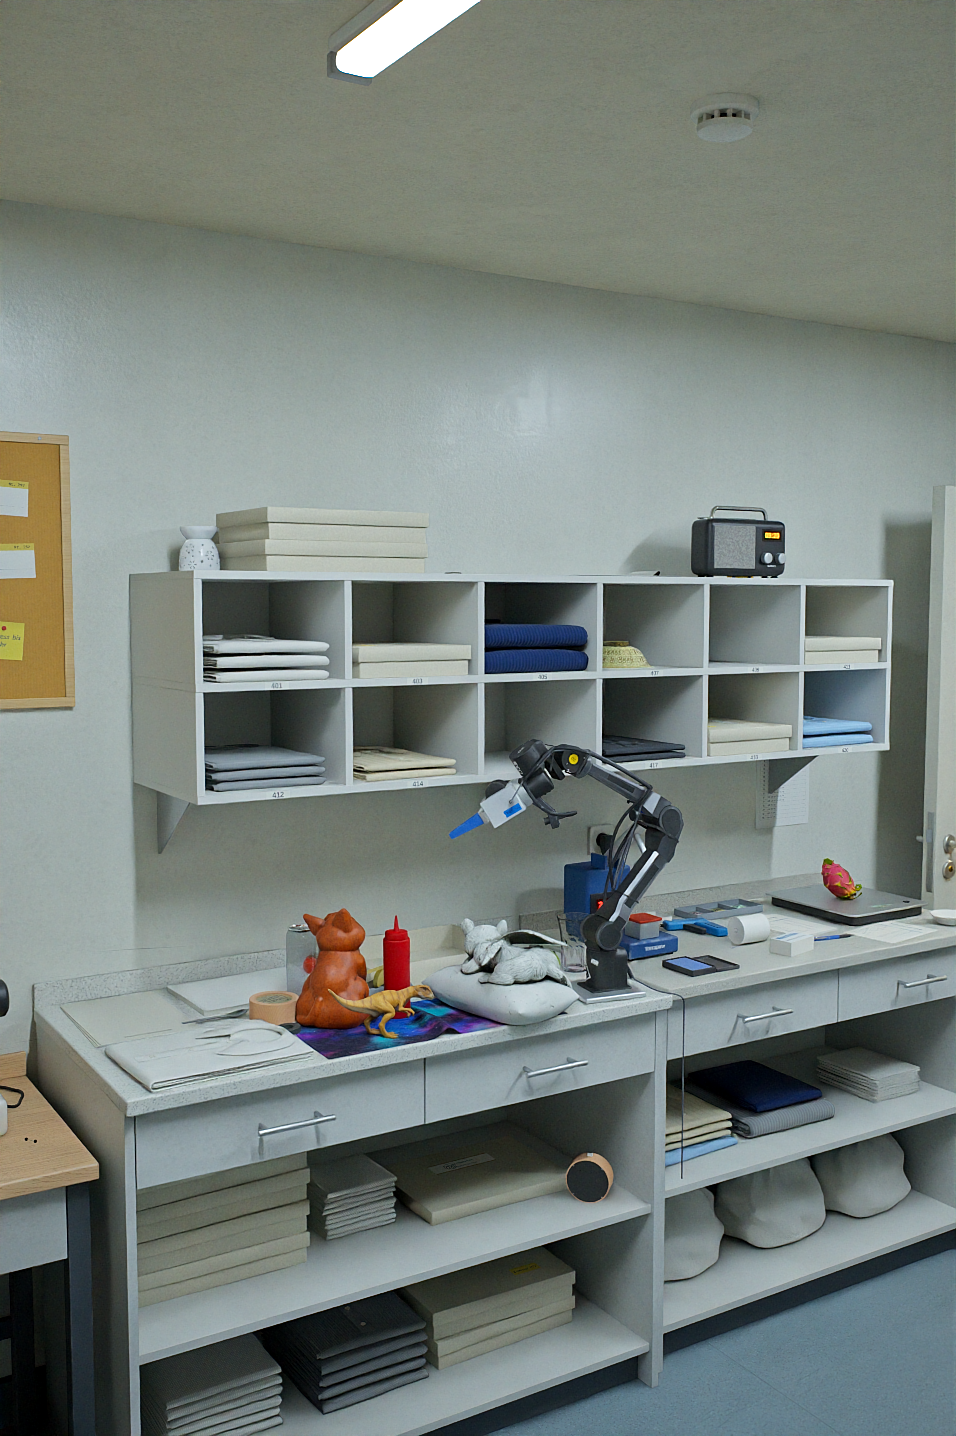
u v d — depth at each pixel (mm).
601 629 3085
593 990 2930
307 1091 2533
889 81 2105
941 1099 3653
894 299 3611
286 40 1953
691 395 3681
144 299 2882
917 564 4197
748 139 2368
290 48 1981
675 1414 2941
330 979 2703
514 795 2784
